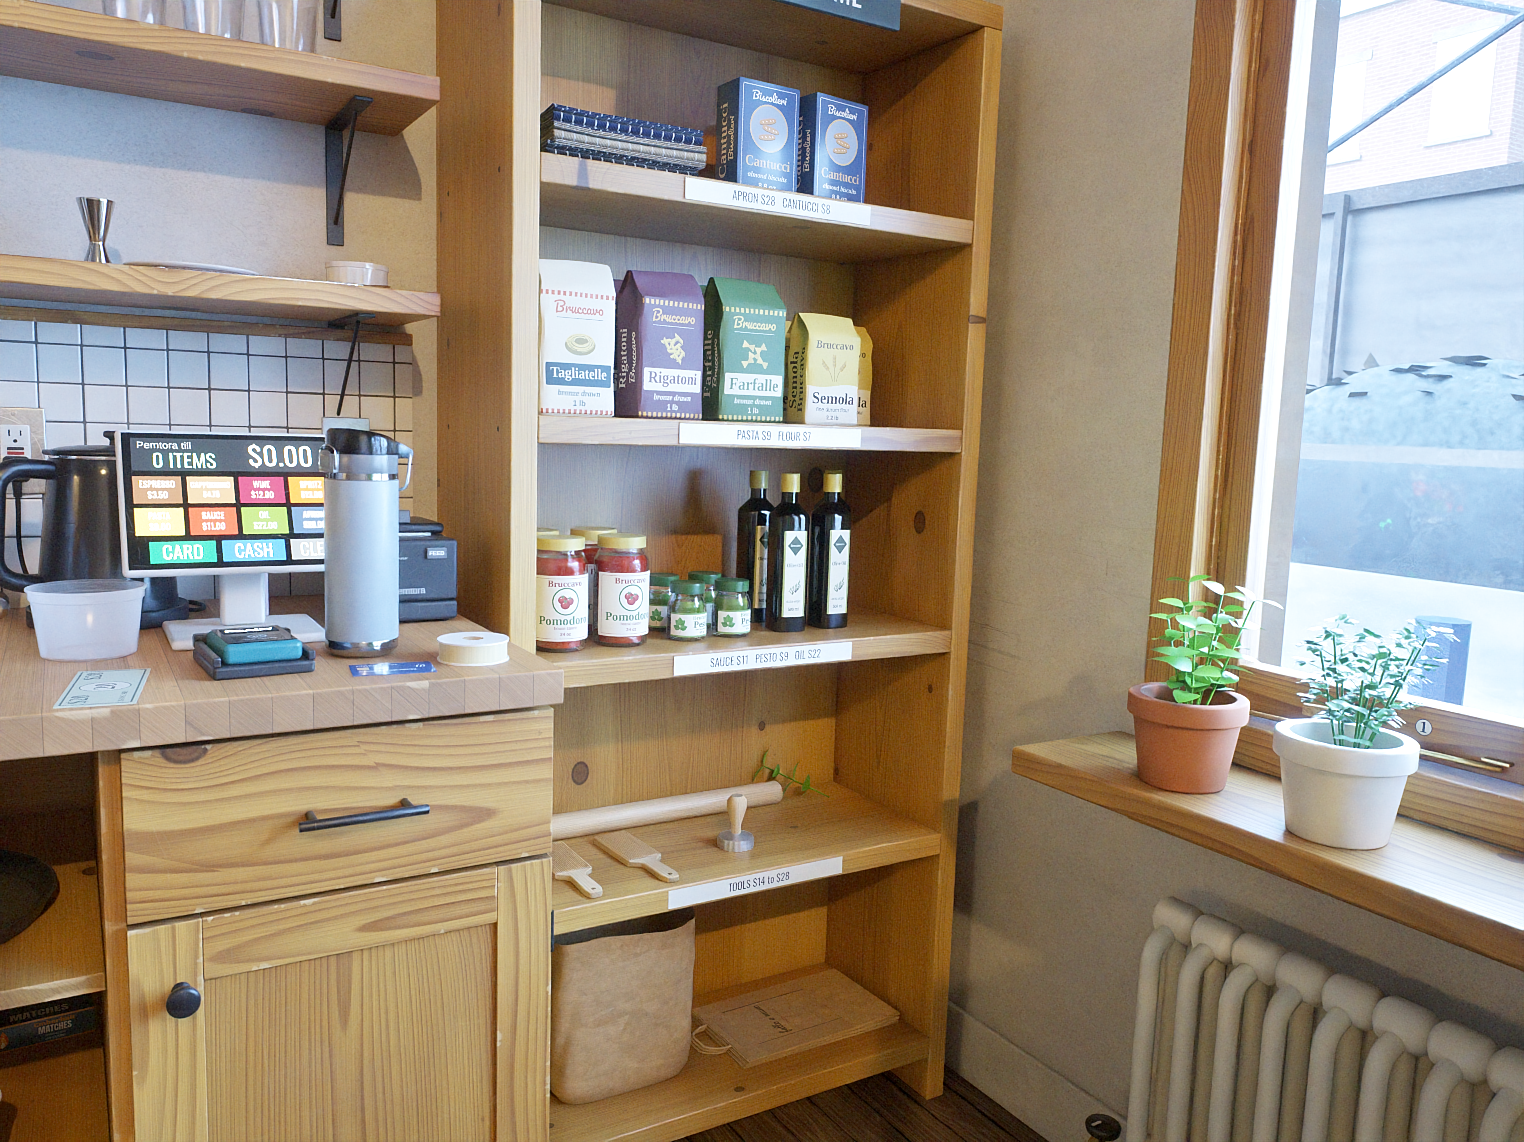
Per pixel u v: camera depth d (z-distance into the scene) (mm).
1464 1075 1219
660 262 1957
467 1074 1307
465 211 1645
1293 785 1331
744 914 2216
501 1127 1329
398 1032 1258
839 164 1816
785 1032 2026
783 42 1946
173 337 1600
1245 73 1608
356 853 1203
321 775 1175
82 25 1309
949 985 2183
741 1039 1995
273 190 1649
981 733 2080
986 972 2092
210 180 1606
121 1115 1135
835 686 2261
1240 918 1629
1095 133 1802
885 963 2157
